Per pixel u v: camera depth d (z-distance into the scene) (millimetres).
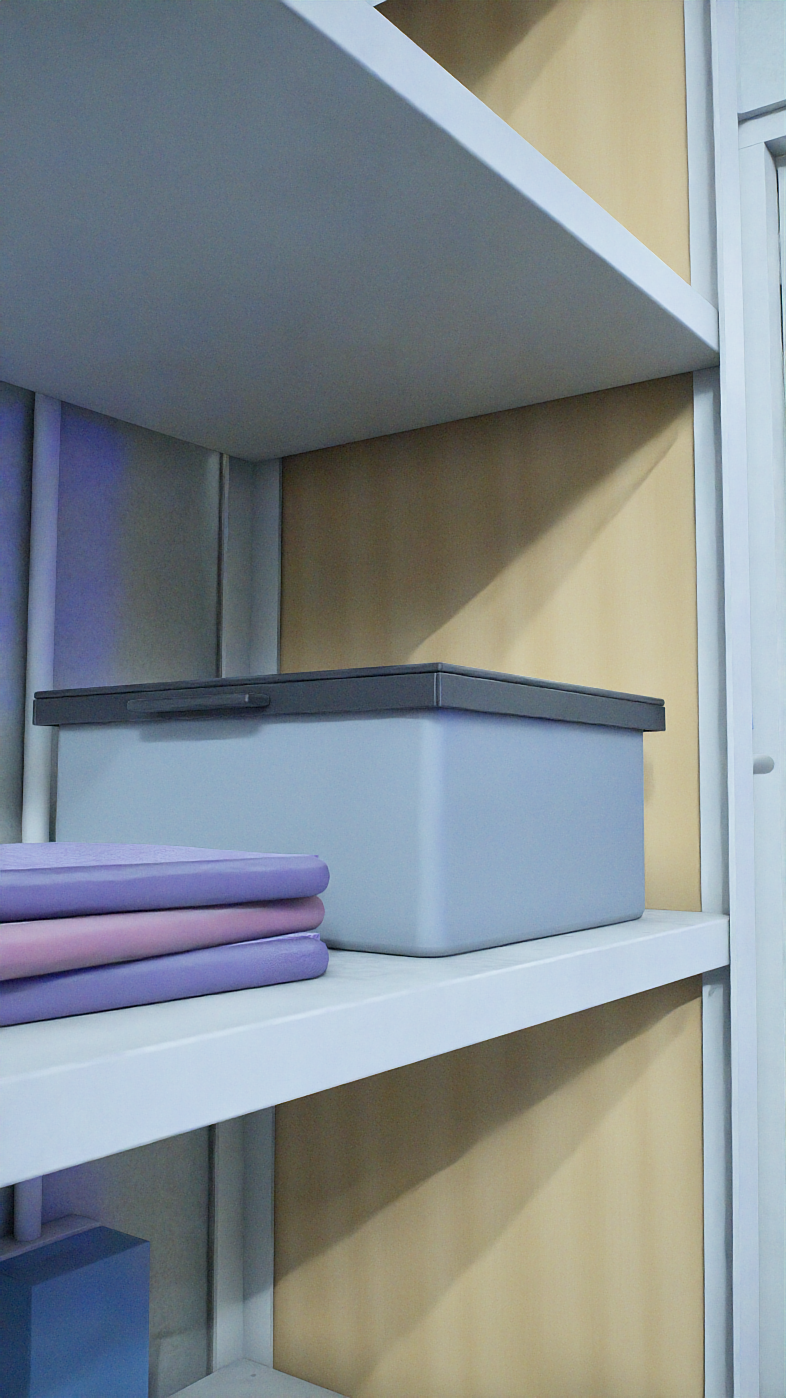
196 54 474
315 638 1025
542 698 638
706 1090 794
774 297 1966
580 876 682
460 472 949
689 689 825
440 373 838
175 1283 990
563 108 914
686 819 821
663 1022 820
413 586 968
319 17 458
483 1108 899
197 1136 1018
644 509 854
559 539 893
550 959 575
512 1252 876
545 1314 857
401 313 733
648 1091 823
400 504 981
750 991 775
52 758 913
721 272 793
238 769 642
